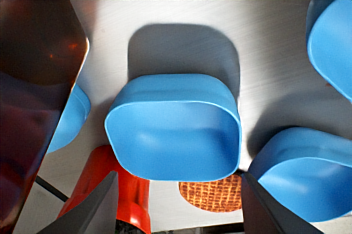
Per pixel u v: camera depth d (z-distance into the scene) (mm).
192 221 448
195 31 223
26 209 1813
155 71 253
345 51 210
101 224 111
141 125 289
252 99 266
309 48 171
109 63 251
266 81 250
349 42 208
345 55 210
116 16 220
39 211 1887
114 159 314
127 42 235
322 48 197
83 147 338
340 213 305
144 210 297
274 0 202
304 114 274
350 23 201
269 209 106
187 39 228
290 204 327
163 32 226
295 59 233
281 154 254
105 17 221
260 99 265
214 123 282
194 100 209
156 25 222
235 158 261
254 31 219
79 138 327
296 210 324
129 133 283
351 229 700
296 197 332
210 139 293
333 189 319
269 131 294
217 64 242
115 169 306
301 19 209
